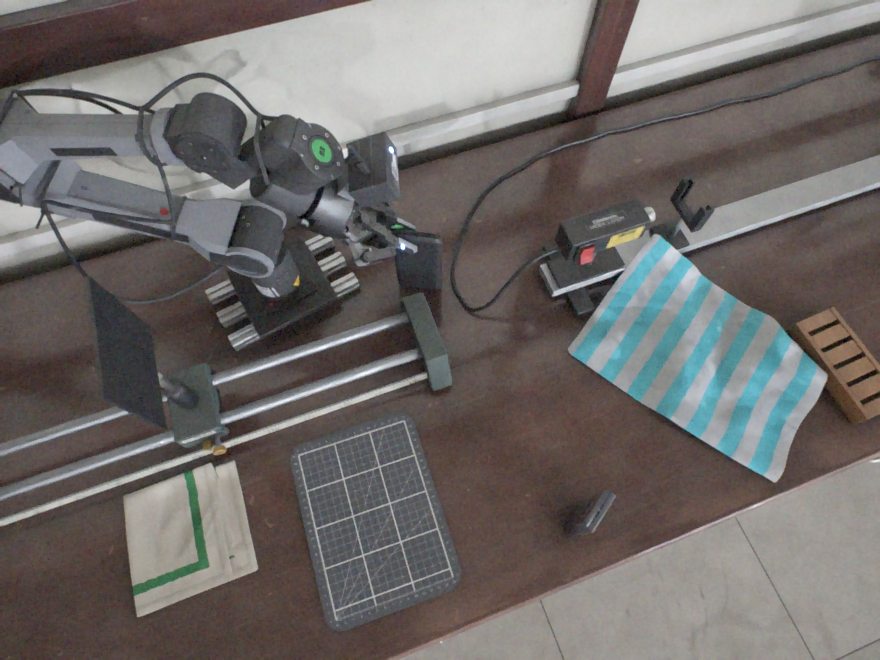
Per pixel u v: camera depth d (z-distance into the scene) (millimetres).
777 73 1050
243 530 712
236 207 702
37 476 677
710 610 1450
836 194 902
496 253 885
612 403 786
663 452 758
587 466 750
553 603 1454
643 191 936
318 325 832
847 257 886
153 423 562
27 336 821
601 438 766
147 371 588
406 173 948
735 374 790
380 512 722
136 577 684
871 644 1421
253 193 591
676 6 894
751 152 972
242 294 822
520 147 973
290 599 682
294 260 842
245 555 701
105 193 656
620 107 1012
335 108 831
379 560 698
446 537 710
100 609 676
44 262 896
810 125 998
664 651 1411
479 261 879
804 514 1549
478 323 835
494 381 798
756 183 944
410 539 709
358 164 562
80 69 628
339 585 687
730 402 783
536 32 840
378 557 700
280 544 708
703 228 873
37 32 579
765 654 1410
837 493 1572
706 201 929
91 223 839
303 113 819
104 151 553
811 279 869
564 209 920
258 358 810
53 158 574
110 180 663
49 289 853
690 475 746
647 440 765
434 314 841
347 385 794
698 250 890
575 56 912
